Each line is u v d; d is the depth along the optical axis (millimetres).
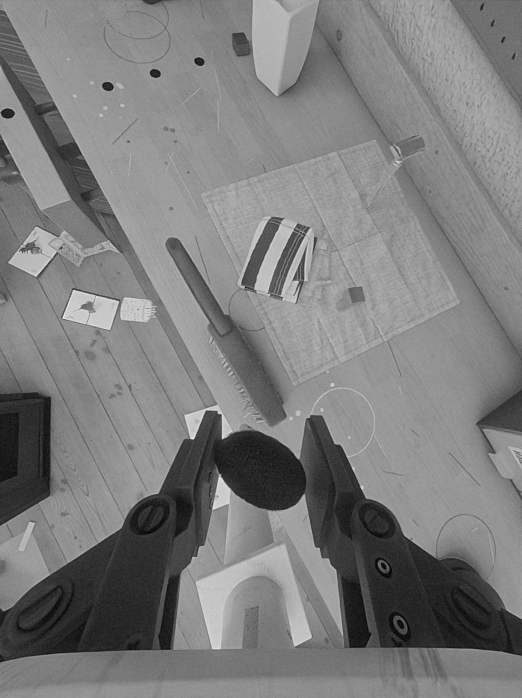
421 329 399
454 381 396
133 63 389
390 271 404
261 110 411
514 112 312
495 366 410
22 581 985
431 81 370
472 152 368
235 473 81
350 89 443
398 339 391
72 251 1182
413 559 57
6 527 1003
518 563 370
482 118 341
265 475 78
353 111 438
